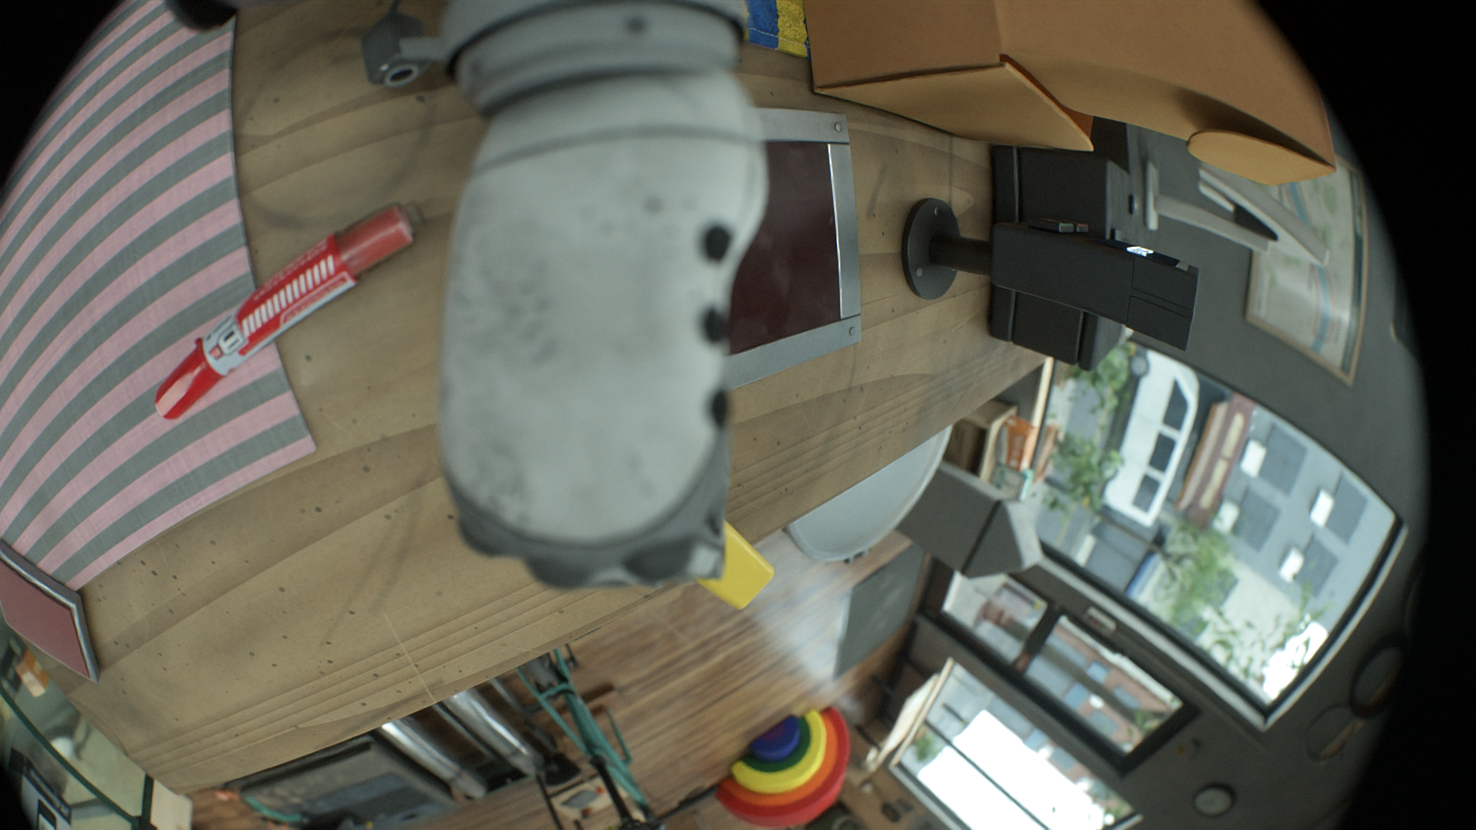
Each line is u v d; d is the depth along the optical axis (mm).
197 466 118
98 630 88
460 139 131
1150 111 80
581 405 76
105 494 85
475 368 80
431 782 1389
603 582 123
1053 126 149
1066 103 122
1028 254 190
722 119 66
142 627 112
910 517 1970
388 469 175
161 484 107
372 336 149
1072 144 167
